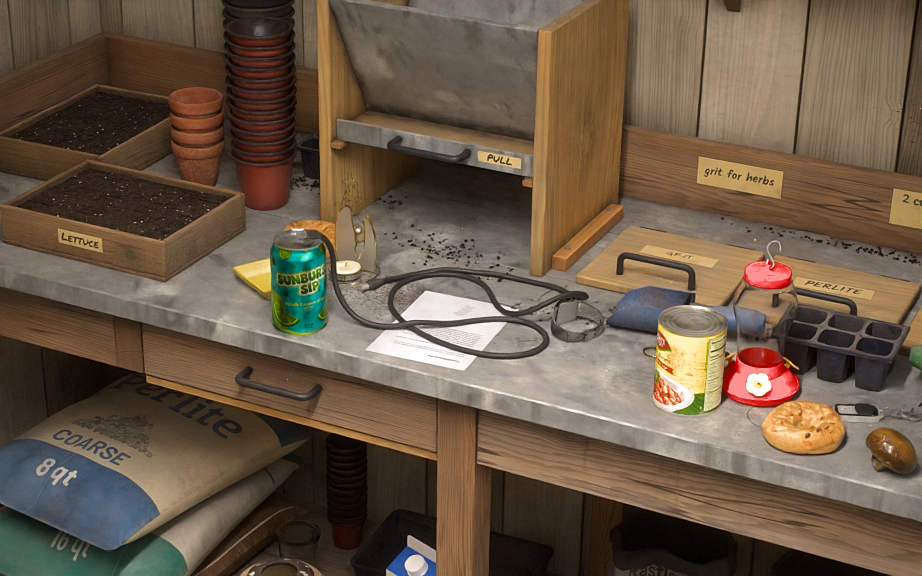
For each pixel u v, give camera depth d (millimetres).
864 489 1860
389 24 2272
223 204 2365
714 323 1966
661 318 1976
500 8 2432
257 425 2779
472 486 2141
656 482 2024
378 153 2501
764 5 2393
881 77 2359
